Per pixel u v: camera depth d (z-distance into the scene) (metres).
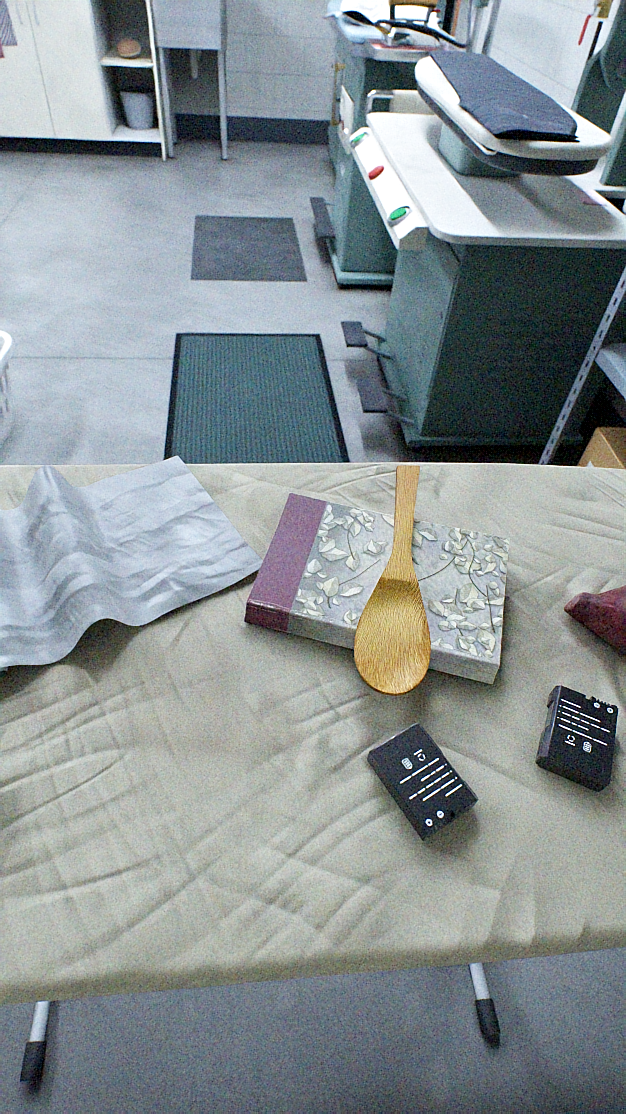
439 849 0.314
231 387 2.184
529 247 1.515
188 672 0.378
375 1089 0.916
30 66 3.603
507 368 1.773
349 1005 0.984
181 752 0.342
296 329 2.531
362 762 0.344
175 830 0.314
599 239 1.310
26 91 3.689
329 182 3.895
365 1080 0.922
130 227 3.194
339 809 0.326
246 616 0.400
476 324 1.660
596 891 0.305
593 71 1.634
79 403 2.085
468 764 0.347
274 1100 0.901
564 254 1.535
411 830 0.320
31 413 2.031
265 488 0.500
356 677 0.382
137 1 3.831
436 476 0.523
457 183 1.524
